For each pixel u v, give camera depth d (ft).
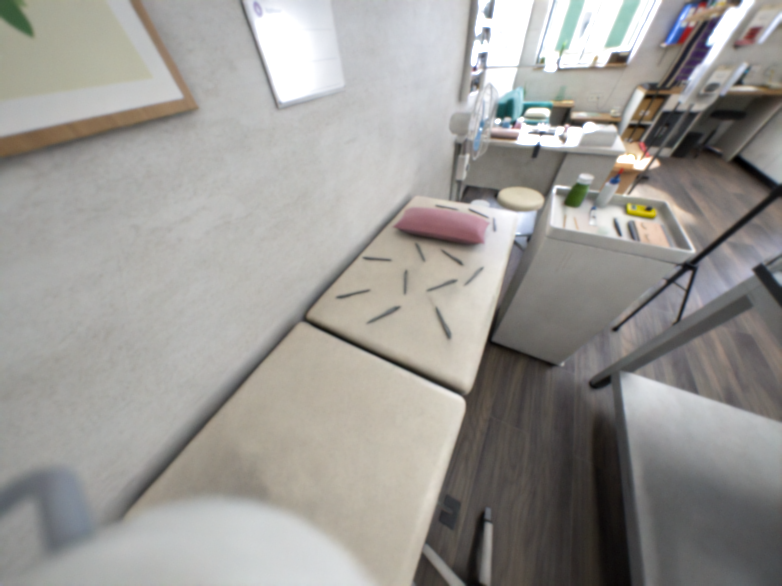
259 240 2.022
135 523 0.217
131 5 0.983
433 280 2.905
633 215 2.697
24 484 0.246
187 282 1.613
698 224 6.715
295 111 1.922
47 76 0.864
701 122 10.154
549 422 3.631
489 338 4.757
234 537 0.196
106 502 1.552
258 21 1.463
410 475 1.609
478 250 3.231
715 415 2.828
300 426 1.889
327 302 2.806
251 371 2.401
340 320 2.605
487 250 3.215
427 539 2.869
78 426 1.312
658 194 8.070
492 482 3.198
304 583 0.175
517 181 6.439
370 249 3.454
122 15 0.970
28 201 0.951
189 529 0.200
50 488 0.242
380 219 3.862
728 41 4.097
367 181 3.186
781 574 1.949
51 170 0.978
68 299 1.138
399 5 2.600
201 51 1.285
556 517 2.889
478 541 2.814
